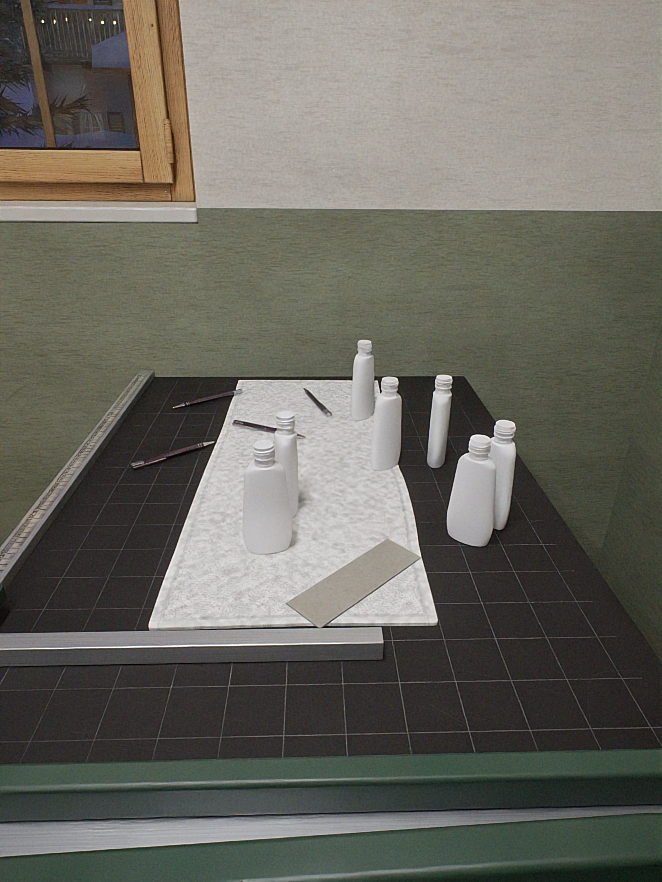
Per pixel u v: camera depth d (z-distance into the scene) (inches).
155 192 50.17
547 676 20.63
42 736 18.33
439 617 23.21
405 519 29.10
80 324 49.30
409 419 40.53
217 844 12.61
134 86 45.95
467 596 24.33
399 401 32.24
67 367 50.93
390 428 32.48
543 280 48.91
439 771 14.63
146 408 41.82
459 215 46.42
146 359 50.84
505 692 20.00
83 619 22.93
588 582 25.21
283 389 44.95
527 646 21.89
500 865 11.93
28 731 18.48
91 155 47.99
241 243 46.83
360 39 41.03
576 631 22.60
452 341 51.01
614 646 21.93
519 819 14.87
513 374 52.56
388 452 33.12
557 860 11.95
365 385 38.80
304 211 45.92
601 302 49.90
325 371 51.86
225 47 40.98
